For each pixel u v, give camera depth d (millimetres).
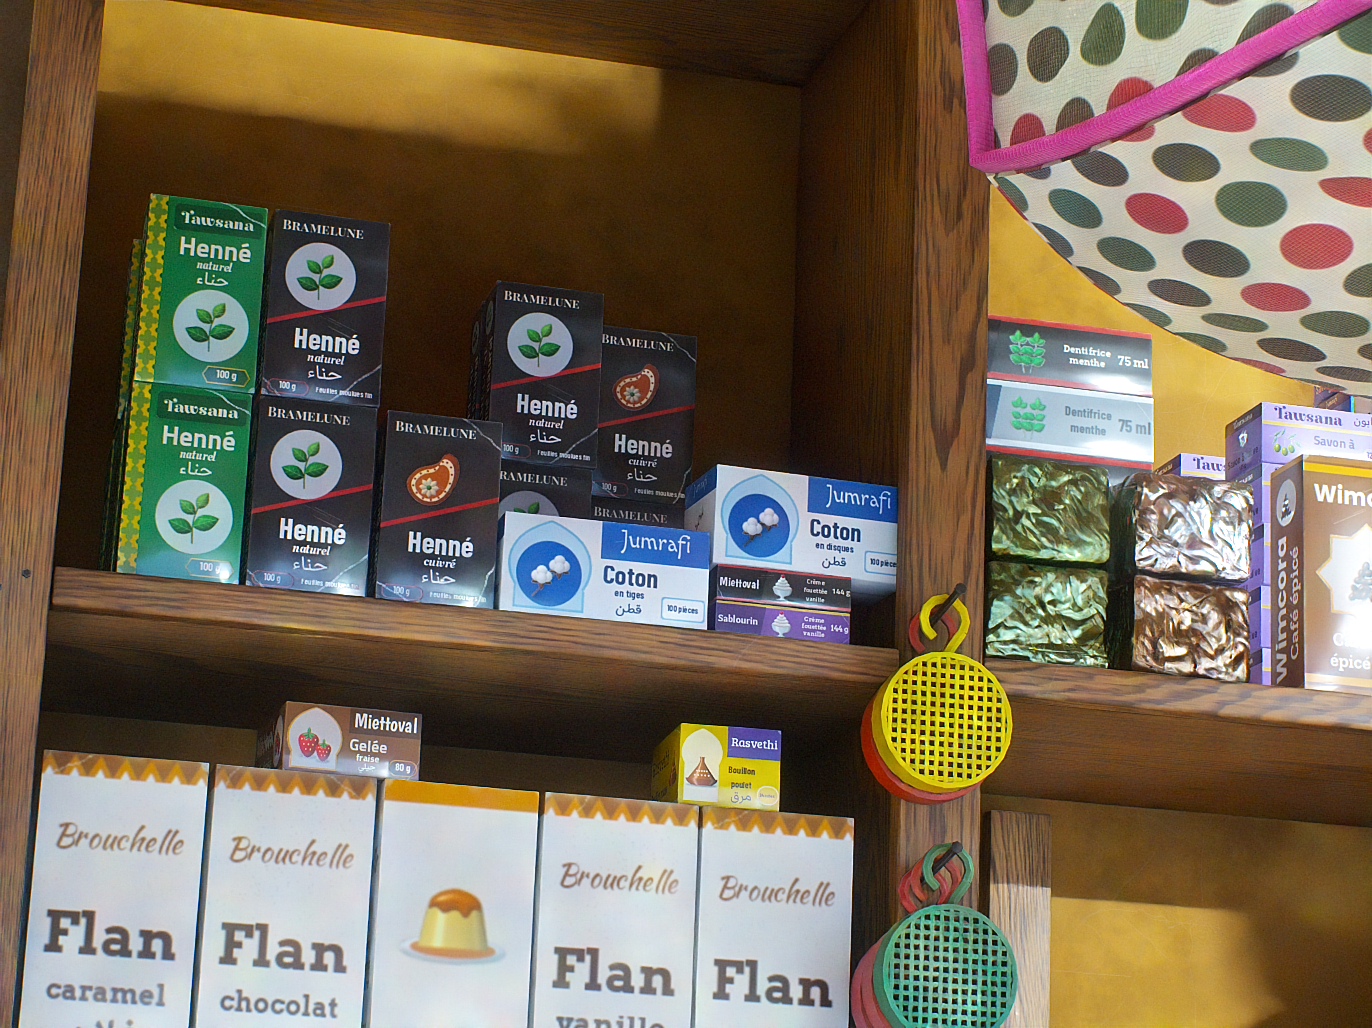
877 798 1996
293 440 1877
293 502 1868
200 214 1897
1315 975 2275
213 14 2243
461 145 2265
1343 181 1152
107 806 1801
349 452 1884
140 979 1782
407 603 1862
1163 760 2110
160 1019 1780
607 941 1852
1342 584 2025
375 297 1911
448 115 2268
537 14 2235
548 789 2171
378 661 1920
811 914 1886
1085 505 2002
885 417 2061
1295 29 1078
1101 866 2255
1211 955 2260
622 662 1897
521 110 2283
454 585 1881
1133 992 2239
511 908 1844
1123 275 1257
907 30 2101
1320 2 1071
